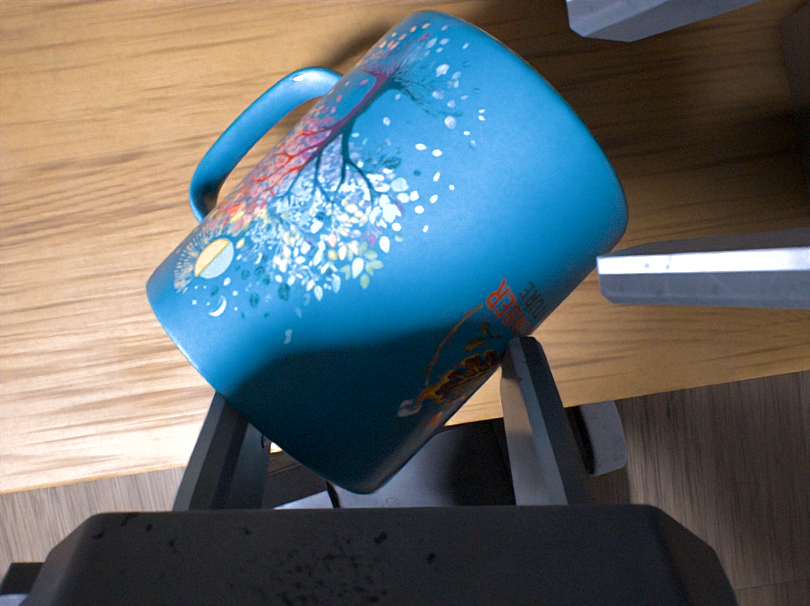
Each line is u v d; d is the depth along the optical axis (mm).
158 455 269
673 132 259
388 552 94
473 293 141
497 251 140
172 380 266
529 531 97
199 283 142
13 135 253
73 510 1055
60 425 267
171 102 253
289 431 137
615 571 92
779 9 254
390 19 251
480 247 139
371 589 90
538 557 93
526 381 143
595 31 108
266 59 252
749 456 1072
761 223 264
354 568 92
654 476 1072
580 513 99
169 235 259
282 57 252
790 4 254
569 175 140
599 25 106
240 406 135
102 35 249
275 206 143
